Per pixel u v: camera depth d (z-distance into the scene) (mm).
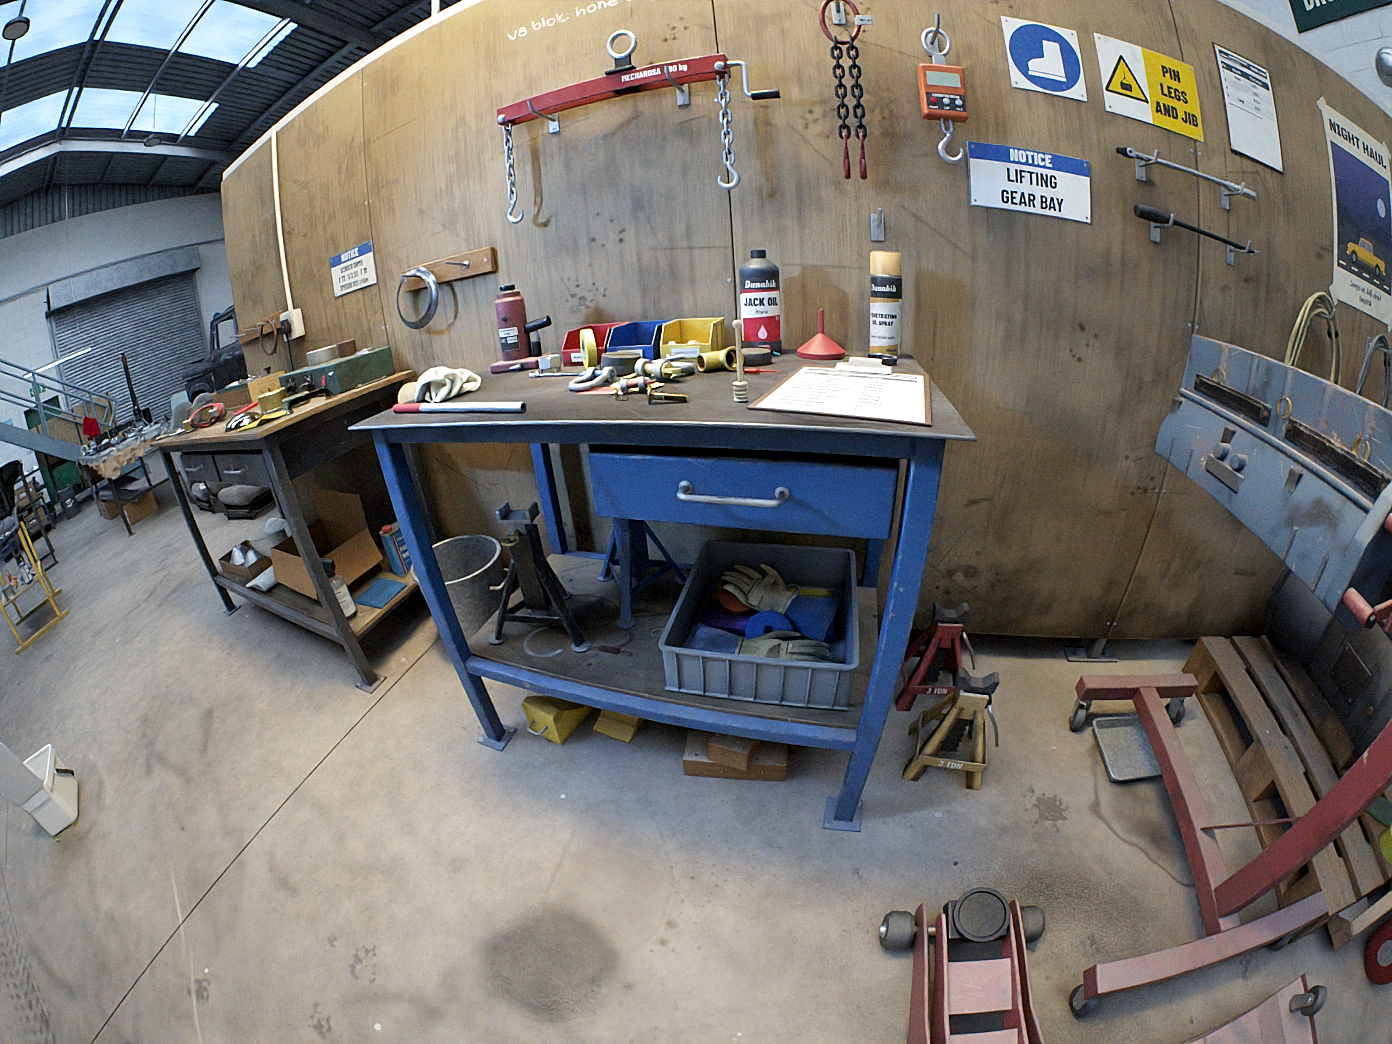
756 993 603
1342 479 286
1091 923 538
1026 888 668
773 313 970
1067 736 979
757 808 984
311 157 1182
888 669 703
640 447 850
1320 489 331
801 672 850
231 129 4933
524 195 1096
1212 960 261
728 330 1123
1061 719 1033
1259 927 242
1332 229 363
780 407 609
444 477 1613
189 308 7012
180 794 838
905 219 887
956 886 723
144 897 501
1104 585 1074
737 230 1009
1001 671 1240
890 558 1255
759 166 925
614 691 979
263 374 1734
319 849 822
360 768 1068
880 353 854
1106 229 724
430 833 918
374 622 1385
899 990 558
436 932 696
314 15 3047
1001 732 1051
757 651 946
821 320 936
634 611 1204
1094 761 885
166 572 2070
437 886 796
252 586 1549
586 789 1056
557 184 1062
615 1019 567
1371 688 320
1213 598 945
